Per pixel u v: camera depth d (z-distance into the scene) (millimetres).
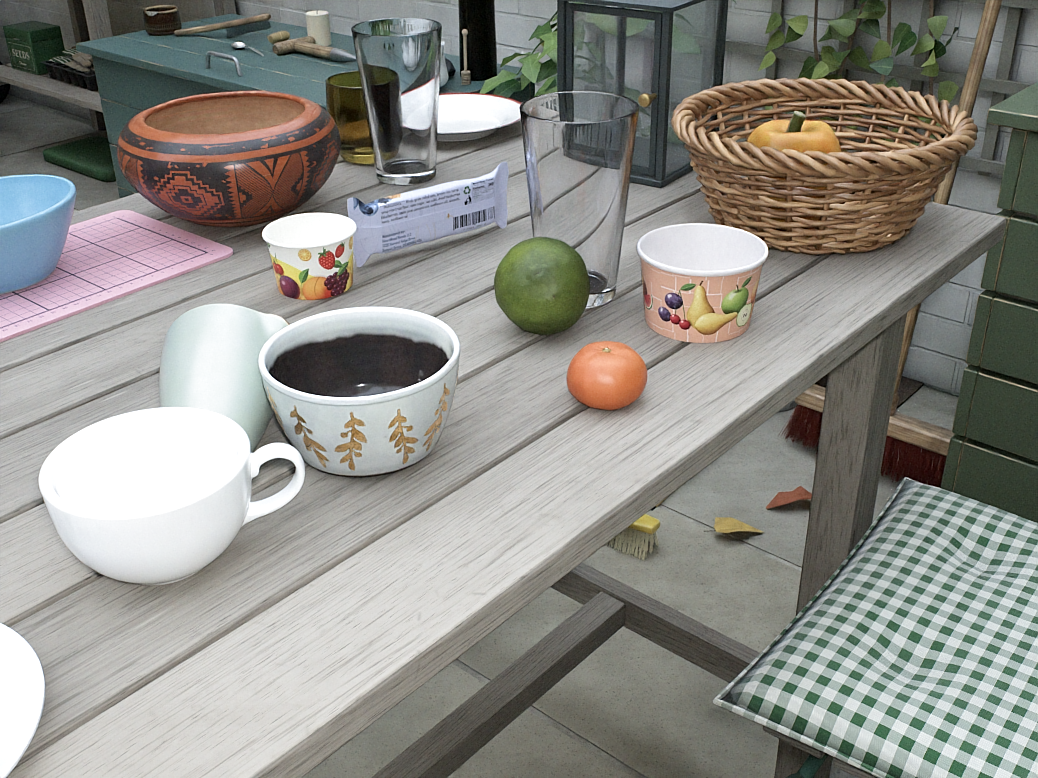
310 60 2555
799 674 854
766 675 861
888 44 1997
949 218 1027
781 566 1766
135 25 3688
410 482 665
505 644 1622
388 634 549
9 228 866
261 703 510
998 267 1352
